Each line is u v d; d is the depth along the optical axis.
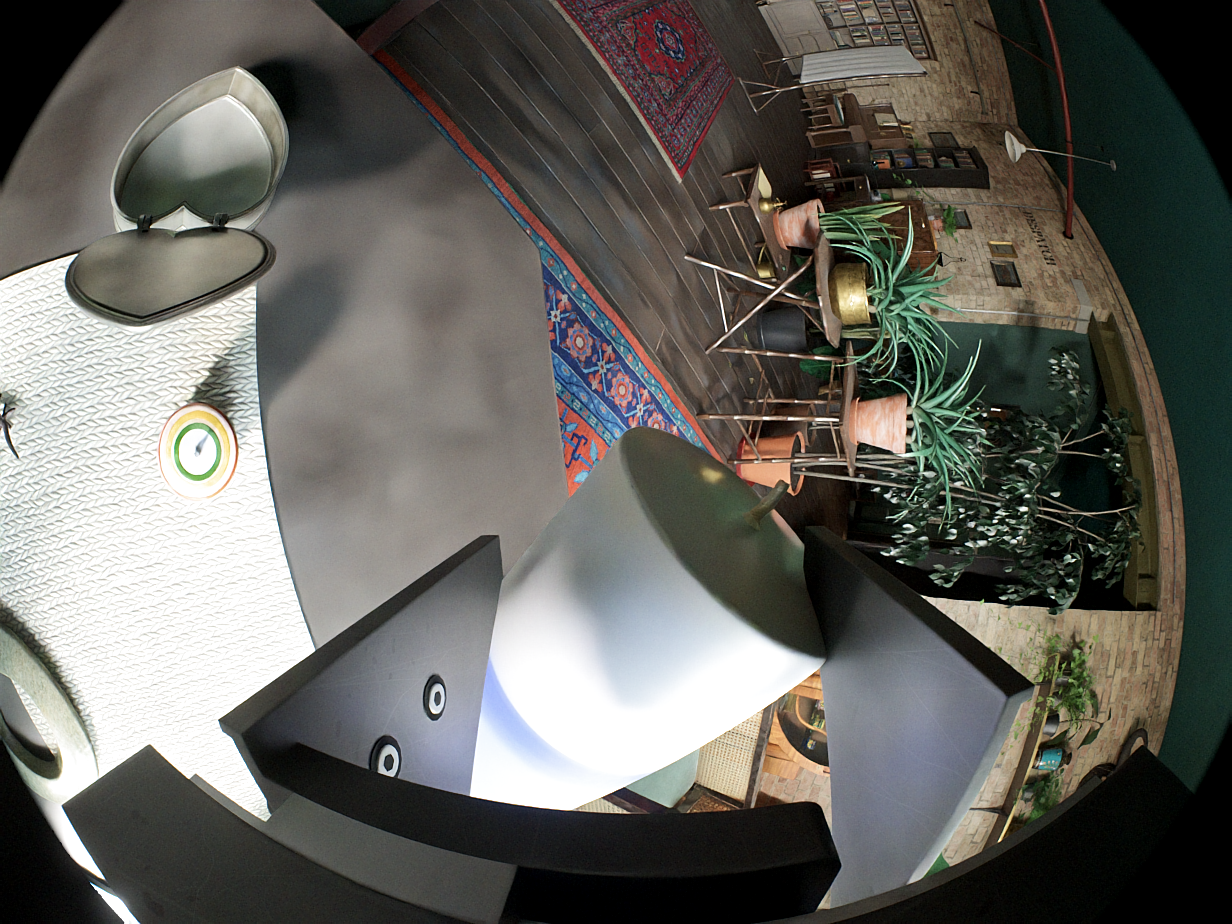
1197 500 0.826
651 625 0.076
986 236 2.917
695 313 2.043
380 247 0.230
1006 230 2.791
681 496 0.090
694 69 1.985
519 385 0.332
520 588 0.102
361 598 0.239
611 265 1.537
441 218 0.261
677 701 0.078
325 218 0.197
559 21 1.154
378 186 0.219
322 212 0.195
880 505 6.447
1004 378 3.341
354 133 0.195
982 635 1.860
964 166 3.108
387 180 0.223
